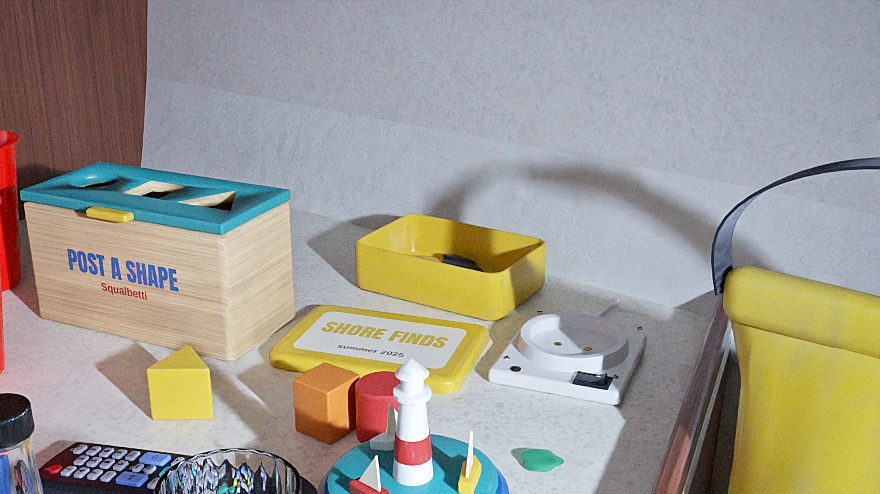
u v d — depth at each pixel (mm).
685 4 867
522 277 886
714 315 812
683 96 881
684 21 871
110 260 812
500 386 762
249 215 784
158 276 796
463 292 867
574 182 949
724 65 858
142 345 823
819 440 550
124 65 1236
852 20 787
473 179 1011
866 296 553
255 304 811
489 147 1000
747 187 858
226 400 741
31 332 845
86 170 882
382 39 1060
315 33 1111
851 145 800
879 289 792
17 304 897
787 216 837
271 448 681
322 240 1049
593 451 679
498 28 978
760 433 583
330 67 1104
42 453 674
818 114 814
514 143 984
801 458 556
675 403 739
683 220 891
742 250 862
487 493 537
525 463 665
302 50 1125
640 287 914
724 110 862
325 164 1119
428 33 1026
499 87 986
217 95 1209
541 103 962
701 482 761
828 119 810
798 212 832
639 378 774
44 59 1109
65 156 1160
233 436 695
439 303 884
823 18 801
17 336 838
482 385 763
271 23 1146
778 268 843
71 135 1165
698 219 883
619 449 681
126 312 823
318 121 1122
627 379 753
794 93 825
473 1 989
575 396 742
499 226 997
